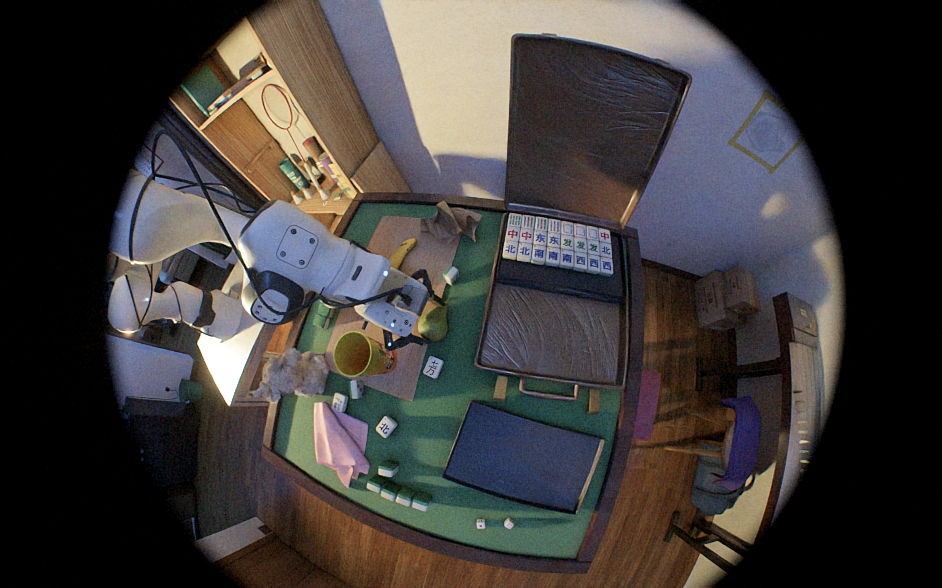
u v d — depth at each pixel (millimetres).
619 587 597
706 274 1094
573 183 433
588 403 400
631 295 452
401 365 457
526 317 464
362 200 627
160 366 908
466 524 336
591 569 694
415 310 286
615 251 466
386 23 364
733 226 688
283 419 432
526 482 357
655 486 832
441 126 771
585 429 383
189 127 654
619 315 442
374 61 498
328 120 555
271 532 816
